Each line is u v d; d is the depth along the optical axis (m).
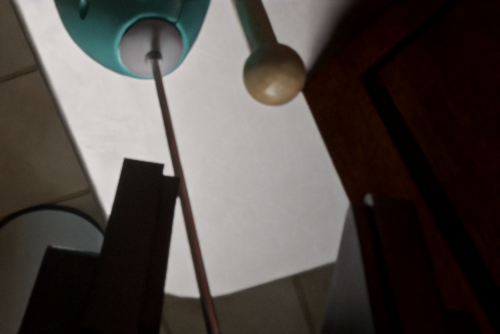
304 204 0.363
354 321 0.119
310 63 0.338
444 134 0.276
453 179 0.264
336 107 0.319
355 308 0.119
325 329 0.138
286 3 0.327
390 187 0.280
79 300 0.120
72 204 1.529
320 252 0.373
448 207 0.264
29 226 1.495
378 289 0.115
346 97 0.318
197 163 0.354
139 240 0.117
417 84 0.296
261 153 0.353
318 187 0.360
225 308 1.629
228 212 0.363
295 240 0.370
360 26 0.332
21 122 1.463
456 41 0.295
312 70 0.339
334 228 0.368
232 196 0.360
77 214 1.527
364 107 0.309
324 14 0.330
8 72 1.426
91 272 0.125
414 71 0.301
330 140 0.312
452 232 0.258
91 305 0.105
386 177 0.283
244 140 0.350
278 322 1.646
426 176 0.277
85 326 0.101
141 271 0.111
